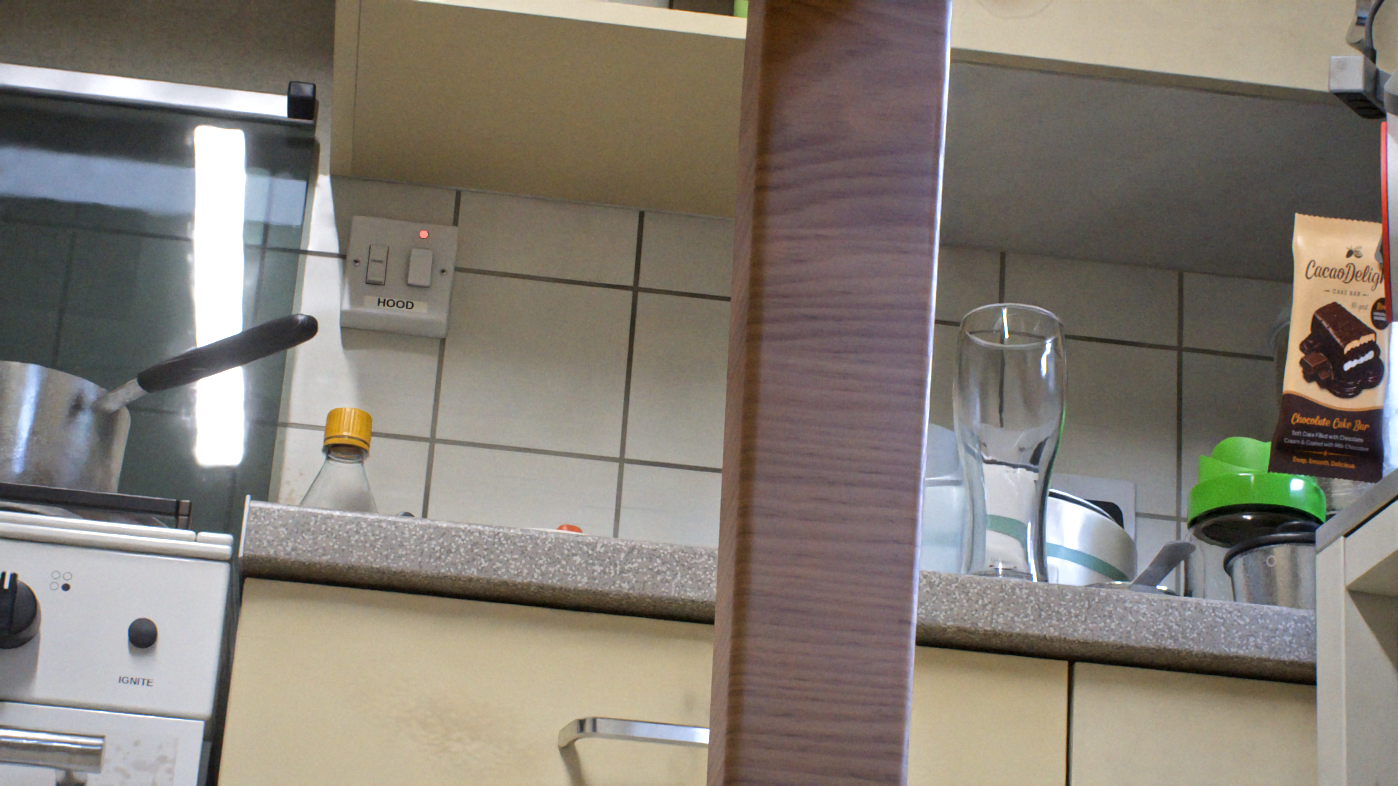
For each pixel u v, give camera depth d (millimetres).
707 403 2669
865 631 778
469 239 2699
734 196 2693
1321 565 1945
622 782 1937
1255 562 2152
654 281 2705
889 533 787
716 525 2629
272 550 1944
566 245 2708
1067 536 2305
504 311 2678
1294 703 2007
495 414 2643
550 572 1960
